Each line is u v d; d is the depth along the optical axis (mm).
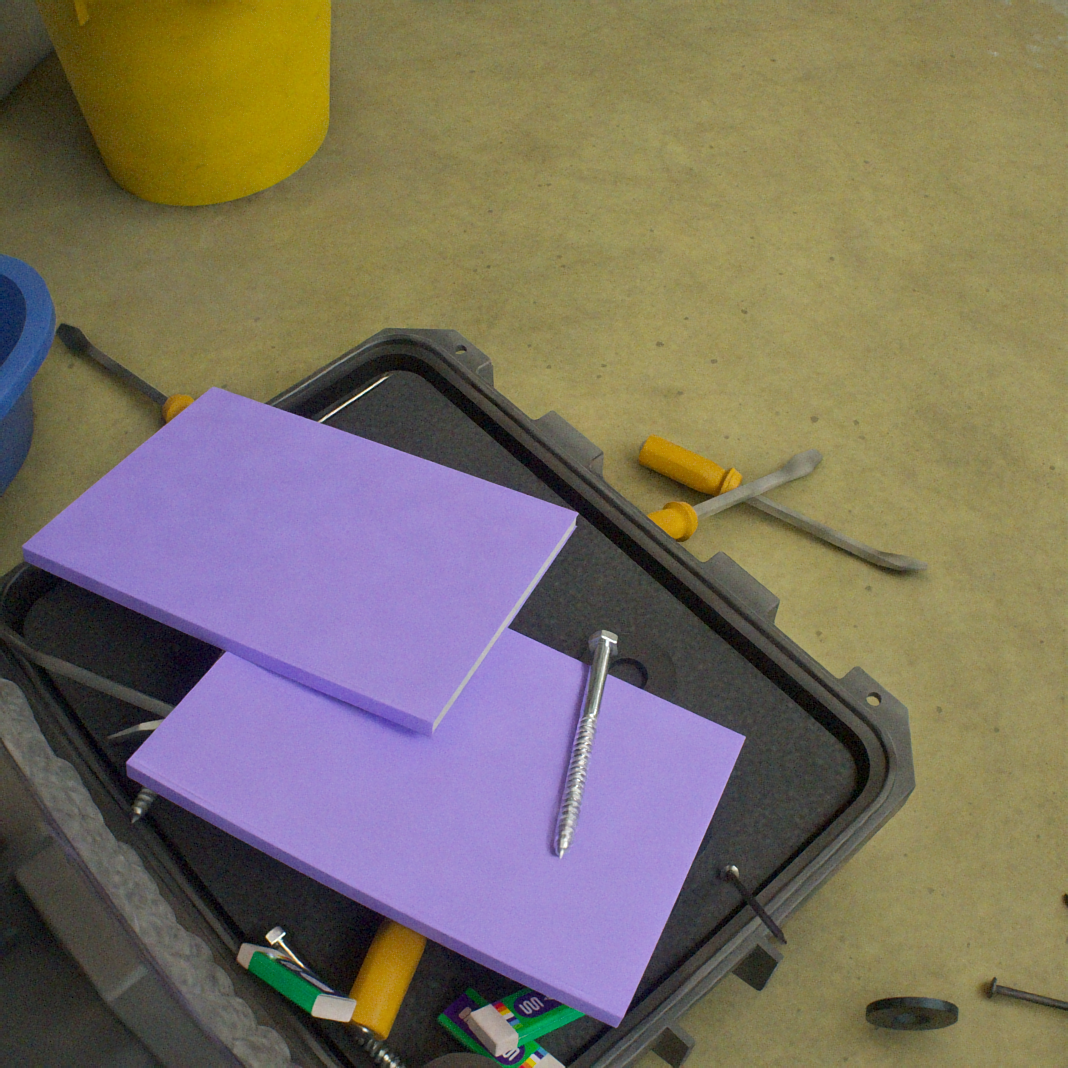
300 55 957
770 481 841
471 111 1104
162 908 454
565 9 1210
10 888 218
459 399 739
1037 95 1147
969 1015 647
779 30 1194
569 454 705
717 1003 655
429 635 578
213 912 550
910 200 1041
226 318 951
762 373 920
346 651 563
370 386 742
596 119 1098
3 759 243
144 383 889
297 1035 518
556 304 959
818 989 659
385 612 586
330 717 551
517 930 490
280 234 1007
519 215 1019
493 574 617
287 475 658
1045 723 753
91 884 228
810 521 828
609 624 654
